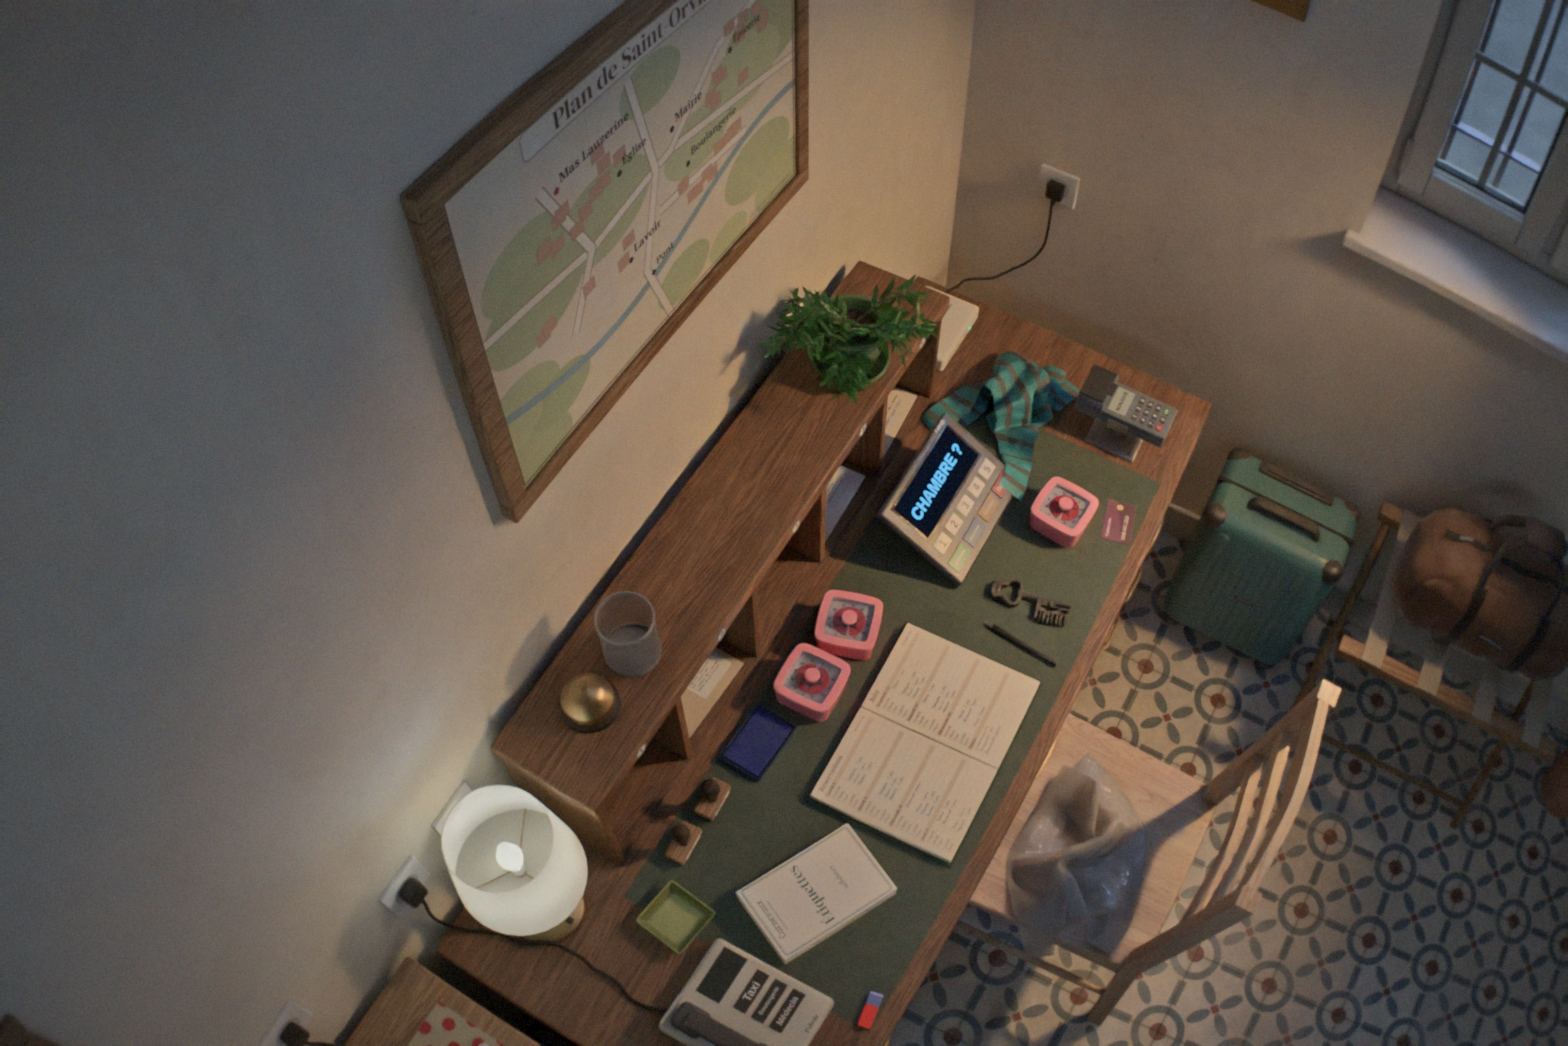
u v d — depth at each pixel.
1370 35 1.740
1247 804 1.912
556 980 1.725
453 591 1.435
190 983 1.197
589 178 1.278
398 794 1.507
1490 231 2.033
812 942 1.730
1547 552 1.985
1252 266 2.284
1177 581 2.743
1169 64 2.037
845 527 2.150
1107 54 2.097
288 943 1.380
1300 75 1.890
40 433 0.761
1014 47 2.201
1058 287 2.635
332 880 1.429
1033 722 1.953
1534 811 2.553
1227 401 2.603
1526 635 2.070
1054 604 2.062
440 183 1.046
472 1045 1.588
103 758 0.952
